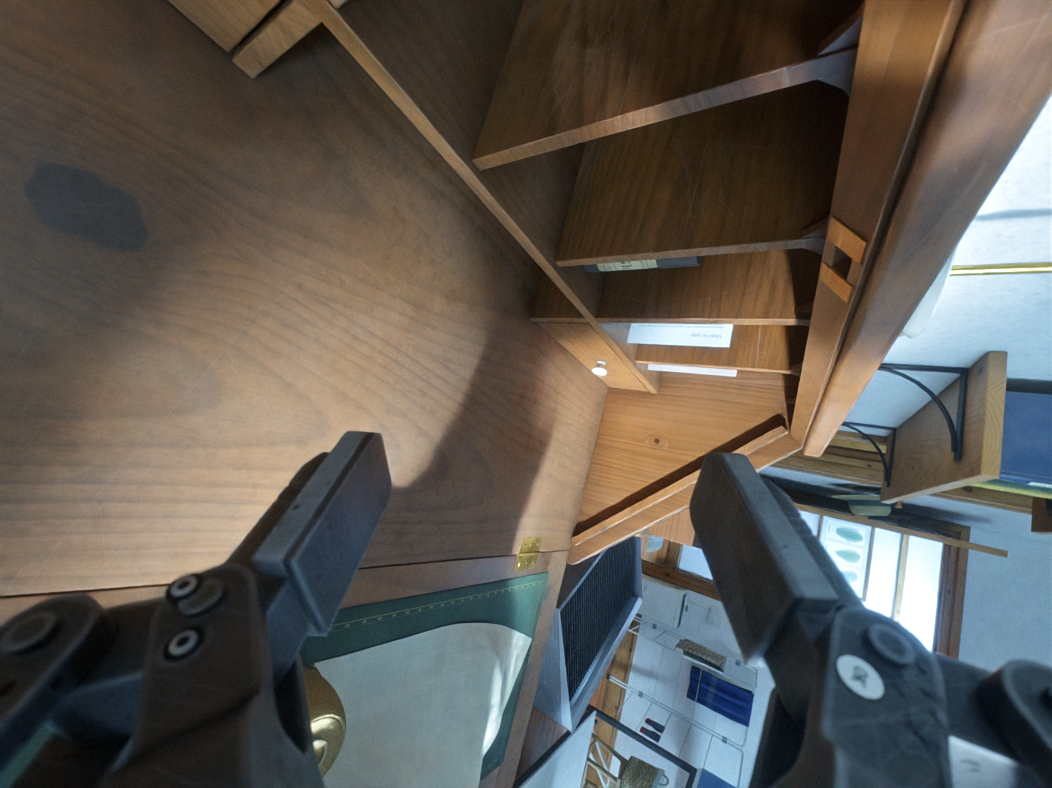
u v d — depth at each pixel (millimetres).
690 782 2058
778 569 62
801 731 59
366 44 160
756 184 230
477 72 210
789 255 294
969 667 54
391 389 284
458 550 368
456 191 310
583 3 201
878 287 149
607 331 394
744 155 239
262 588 60
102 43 150
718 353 421
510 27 226
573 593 1652
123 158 160
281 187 209
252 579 56
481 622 413
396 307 278
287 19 157
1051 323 503
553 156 279
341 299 245
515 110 206
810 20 132
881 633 51
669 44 163
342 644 277
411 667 331
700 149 256
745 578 72
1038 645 2244
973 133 88
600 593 1957
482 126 219
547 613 541
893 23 82
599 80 179
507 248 370
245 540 68
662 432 550
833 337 204
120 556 175
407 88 178
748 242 224
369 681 298
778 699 62
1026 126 84
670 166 265
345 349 251
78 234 153
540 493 481
